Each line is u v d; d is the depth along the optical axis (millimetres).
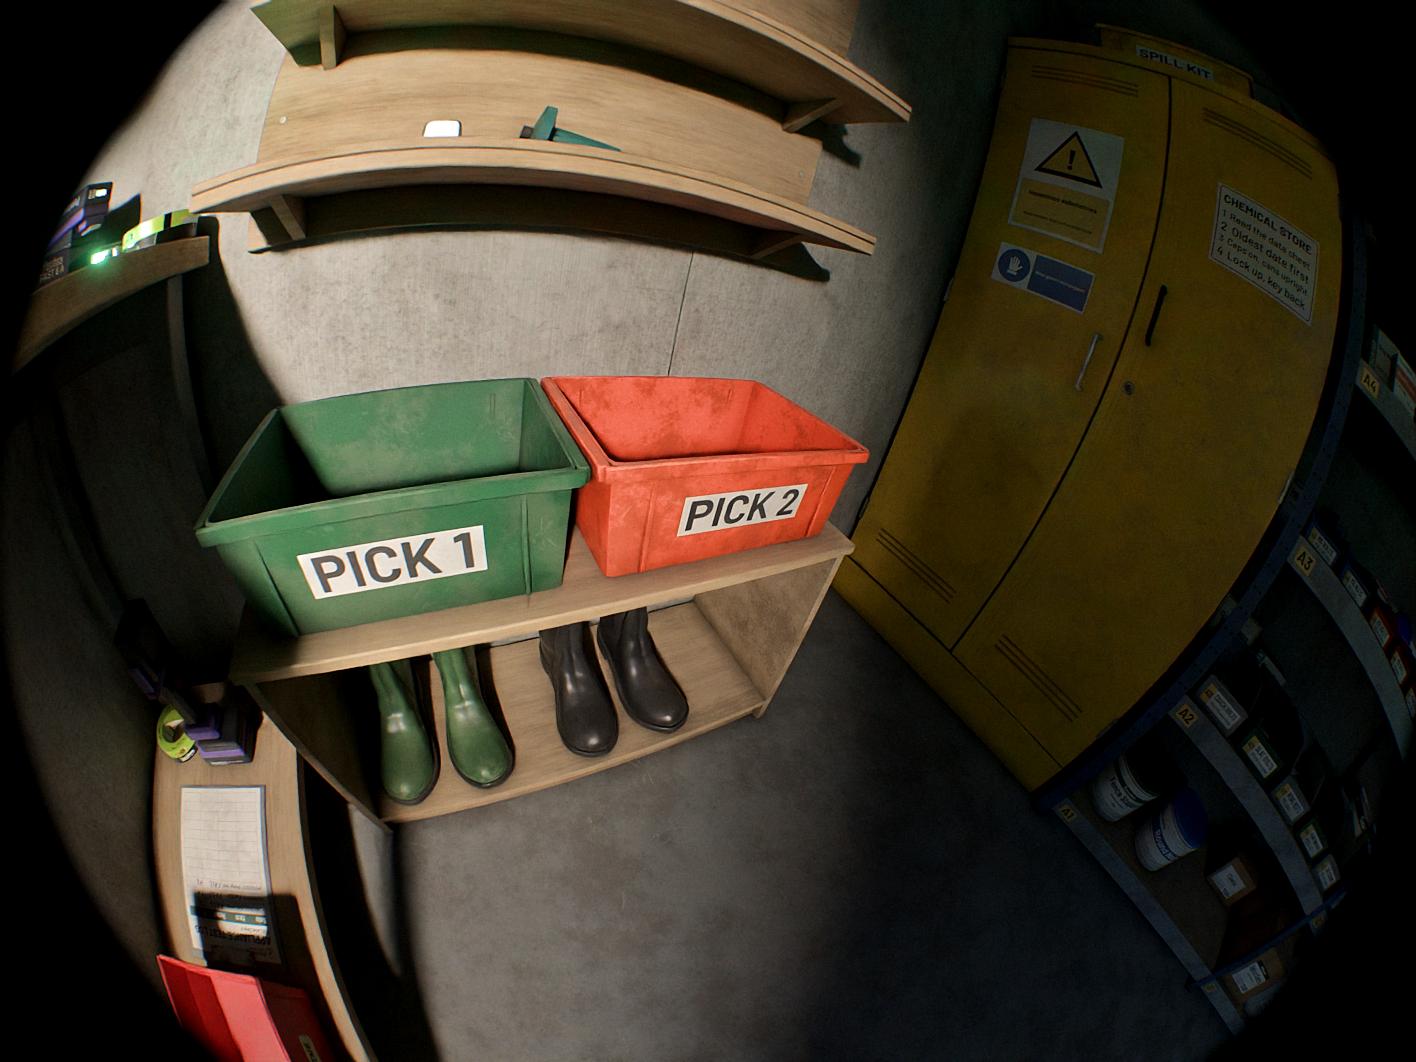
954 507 1001
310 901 279
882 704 1040
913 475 1089
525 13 212
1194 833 444
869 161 609
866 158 602
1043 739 822
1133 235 471
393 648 343
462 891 495
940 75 507
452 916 451
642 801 733
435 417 507
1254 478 380
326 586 301
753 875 647
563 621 442
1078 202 542
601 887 577
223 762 342
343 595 317
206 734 312
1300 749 233
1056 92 435
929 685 1119
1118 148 398
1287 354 255
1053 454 764
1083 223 554
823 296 765
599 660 893
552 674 802
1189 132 225
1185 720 498
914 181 675
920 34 424
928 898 621
